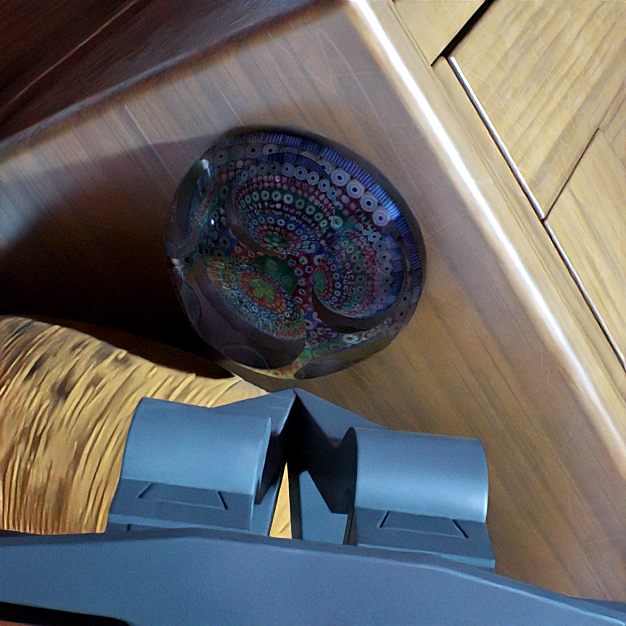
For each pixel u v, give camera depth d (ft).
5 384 1.338
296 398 0.874
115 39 2.419
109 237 1.434
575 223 1.431
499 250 1.217
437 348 1.319
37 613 0.581
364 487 0.652
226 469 0.650
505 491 1.396
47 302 1.546
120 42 2.340
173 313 1.460
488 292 1.249
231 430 0.659
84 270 1.484
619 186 1.523
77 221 1.441
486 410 1.339
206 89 1.254
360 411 1.421
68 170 1.401
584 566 1.411
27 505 1.296
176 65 1.263
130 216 1.400
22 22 2.607
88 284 1.495
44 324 1.412
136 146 1.337
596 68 1.543
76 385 1.322
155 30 2.218
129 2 2.608
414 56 1.167
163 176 1.345
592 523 1.367
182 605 0.526
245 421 0.664
